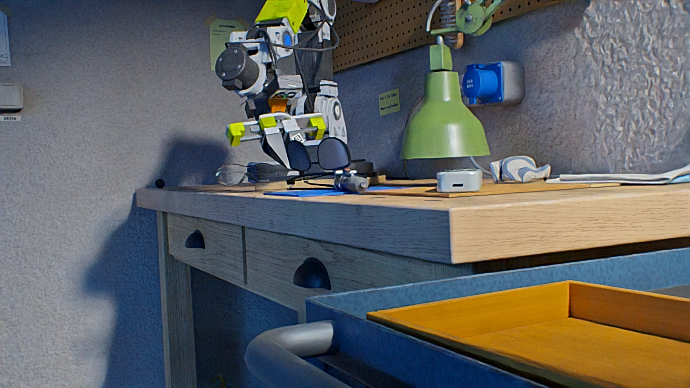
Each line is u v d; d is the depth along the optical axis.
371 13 1.797
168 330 1.893
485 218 0.631
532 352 0.440
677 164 1.048
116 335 1.960
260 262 1.234
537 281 0.588
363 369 0.420
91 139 1.925
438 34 1.117
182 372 1.910
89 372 1.930
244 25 2.104
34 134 1.863
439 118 1.079
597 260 0.617
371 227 0.745
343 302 0.510
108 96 1.943
